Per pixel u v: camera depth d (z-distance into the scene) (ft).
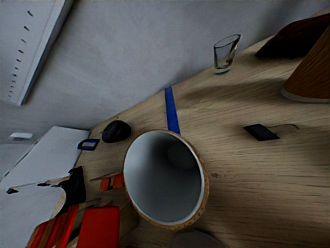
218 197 0.371
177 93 0.933
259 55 0.619
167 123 0.758
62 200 0.966
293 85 0.370
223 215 0.339
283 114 0.407
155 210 0.221
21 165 1.070
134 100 1.354
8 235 1.850
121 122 0.917
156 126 0.822
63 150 1.441
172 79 1.069
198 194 0.191
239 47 0.820
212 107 0.621
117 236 0.363
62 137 1.516
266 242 0.269
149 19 0.579
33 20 0.483
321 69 0.274
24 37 0.538
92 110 1.456
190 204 0.196
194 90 0.819
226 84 0.666
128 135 0.960
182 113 0.740
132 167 0.348
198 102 0.714
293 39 0.471
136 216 0.488
